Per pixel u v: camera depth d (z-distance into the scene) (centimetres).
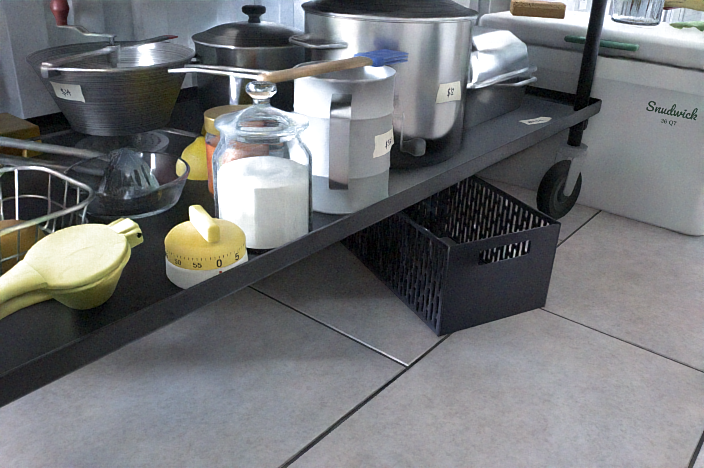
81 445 65.4
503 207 99.0
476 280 85.1
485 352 83.4
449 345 84.6
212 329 85.8
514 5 129.3
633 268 106.7
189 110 105.2
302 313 90.6
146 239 61.3
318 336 85.3
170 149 86.3
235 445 66.5
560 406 74.1
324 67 63.3
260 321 88.1
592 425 71.3
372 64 68.0
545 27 123.3
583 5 215.1
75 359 42.6
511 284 88.8
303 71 61.2
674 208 119.6
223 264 52.0
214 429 68.6
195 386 74.9
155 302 51.0
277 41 94.7
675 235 119.8
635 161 121.3
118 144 85.6
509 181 140.6
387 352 82.7
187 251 51.0
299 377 77.3
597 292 98.9
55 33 93.9
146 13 104.4
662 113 114.8
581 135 117.0
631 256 110.9
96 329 47.3
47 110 96.4
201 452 65.4
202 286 50.0
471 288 85.3
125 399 72.3
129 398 72.4
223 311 90.0
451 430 69.9
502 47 103.3
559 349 84.6
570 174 118.3
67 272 45.9
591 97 116.6
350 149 65.1
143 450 65.3
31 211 66.2
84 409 70.4
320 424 70.0
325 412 71.8
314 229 64.8
